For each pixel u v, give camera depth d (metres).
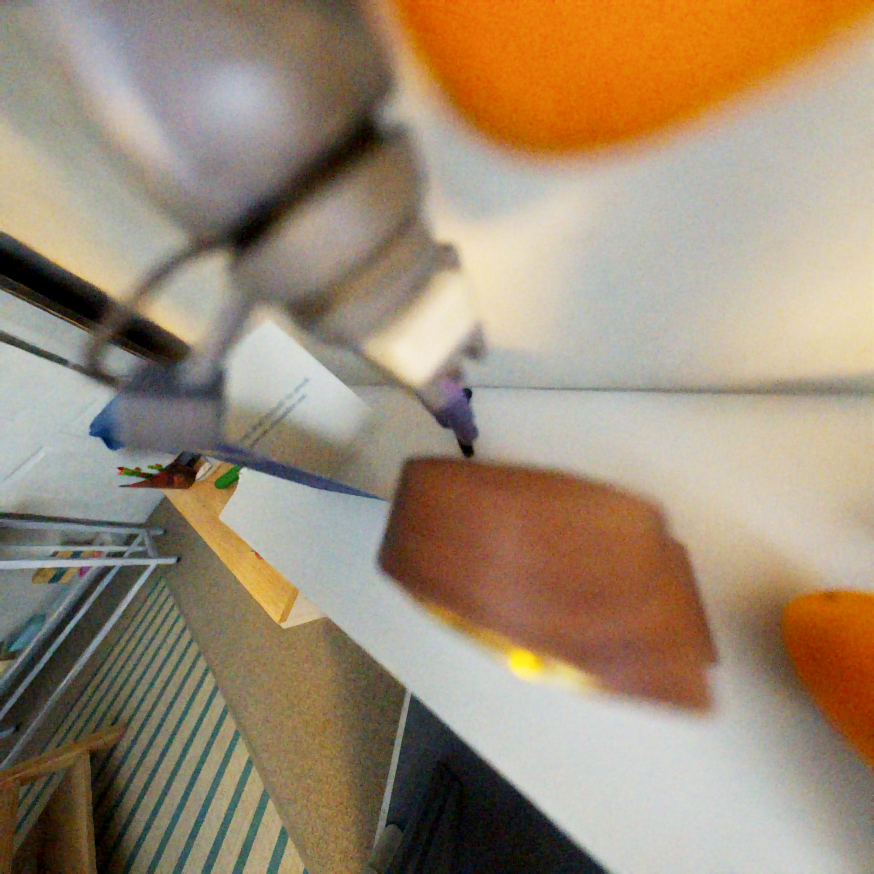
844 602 0.084
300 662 0.833
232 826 0.673
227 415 0.184
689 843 0.091
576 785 0.107
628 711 0.112
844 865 0.079
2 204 0.252
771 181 0.083
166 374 0.069
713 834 0.090
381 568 0.083
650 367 0.168
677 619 0.054
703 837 0.090
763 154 0.079
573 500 0.064
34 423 1.458
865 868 0.077
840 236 0.089
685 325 0.135
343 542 0.227
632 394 0.188
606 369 0.183
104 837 0.796
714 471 0.144
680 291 0.122
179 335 0.444
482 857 0.374
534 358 0.197
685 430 0.161
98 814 0.844
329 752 0.671
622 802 0.101
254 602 1.048
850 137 0.072
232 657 0.952
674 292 0.123
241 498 0.336
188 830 0.710
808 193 0.083
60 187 0.201
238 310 0.066
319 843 0.587
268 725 0.771
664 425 0.167
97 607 1.540
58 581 1.529
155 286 0.057
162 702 0.974
